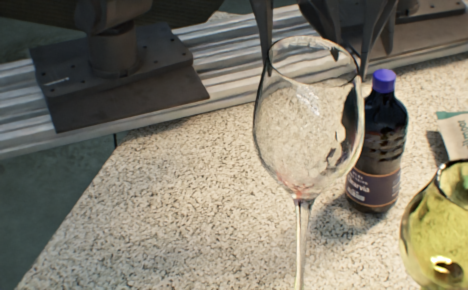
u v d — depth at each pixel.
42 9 2.812
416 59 1.163
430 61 1.173
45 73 1.077
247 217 0.932
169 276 0.865
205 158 1.014
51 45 1.149
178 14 2.775
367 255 0.885
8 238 1.977
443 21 1.185
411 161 1.004
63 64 1.093
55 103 1.042
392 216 0.930
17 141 1.008
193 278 0.863
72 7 2.820
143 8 1.016
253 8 0.653
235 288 0.851
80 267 0.877
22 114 1.068
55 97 1.037
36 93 1.079
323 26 0.873
